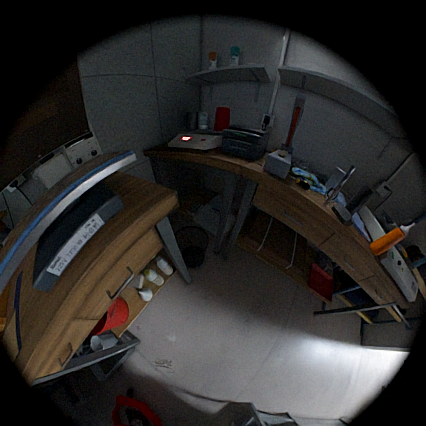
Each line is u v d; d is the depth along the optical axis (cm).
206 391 39.2
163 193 22.1
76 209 14.1
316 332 58.0
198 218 92.6
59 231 10.8
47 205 5.5
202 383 43.6
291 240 84.4
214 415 24.7
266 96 30.5
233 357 56.6
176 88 32.5
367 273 19.1
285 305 77.6
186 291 85.1
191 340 64.2
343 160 29.7
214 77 26.8
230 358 56.2
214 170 45.1
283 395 29.1
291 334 62.2
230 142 37.7
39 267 6.4
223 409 28.3
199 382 44.0
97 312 17.9
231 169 37.5
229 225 93.5
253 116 47.3
